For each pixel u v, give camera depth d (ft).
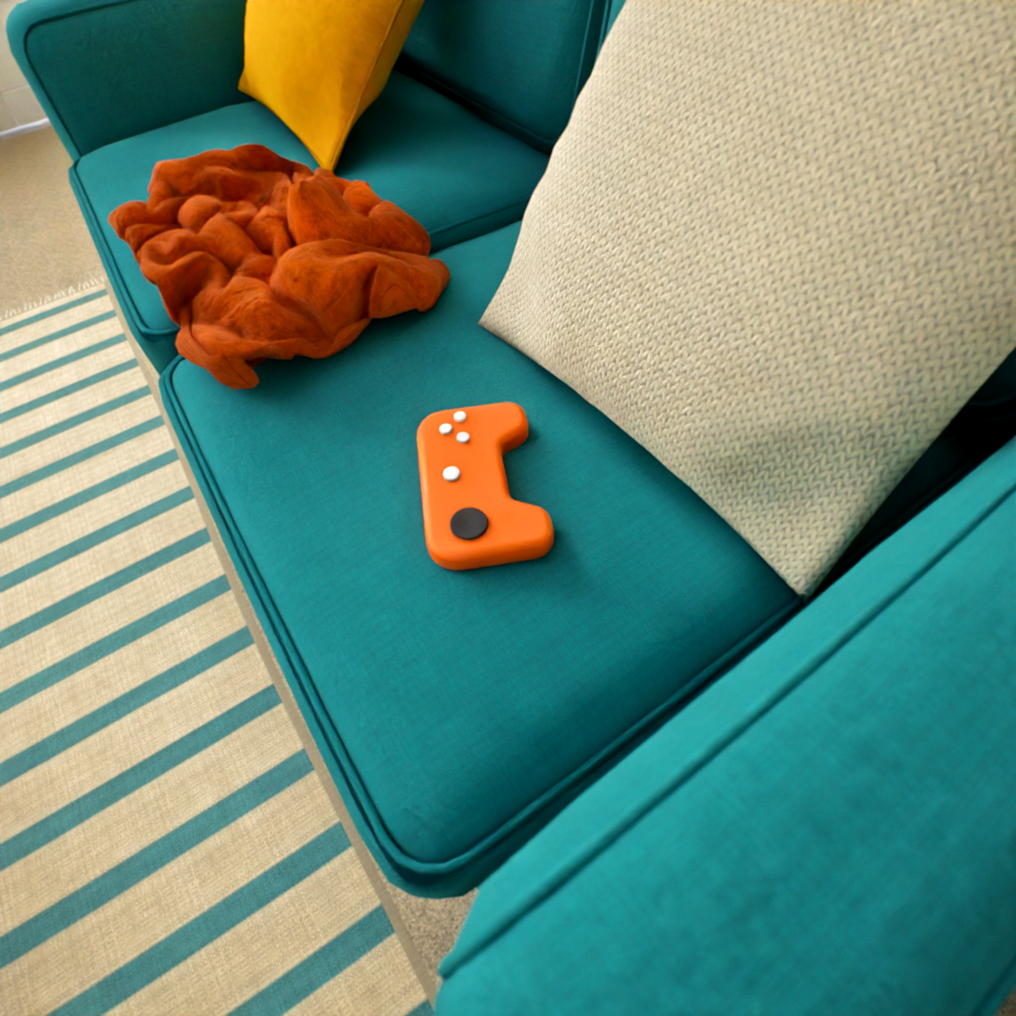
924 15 0.927
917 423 1.083
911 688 0.646
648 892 0.546
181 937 2.112
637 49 1.278
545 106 2.403
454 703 1.234
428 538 1.362
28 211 5.416
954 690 0.641
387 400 1.724
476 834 1.143
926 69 0.928
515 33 2.310
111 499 3.328
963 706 0.630
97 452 3.544
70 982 2.023
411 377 1.774
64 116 2.851
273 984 2.030
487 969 0.552
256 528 1.526
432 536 1.360
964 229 0.942
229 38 2.989
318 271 1.682
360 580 1.400
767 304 1.123
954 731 0.615
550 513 1.469
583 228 1.389
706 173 1.167
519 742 1.203
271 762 2.482
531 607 1.332
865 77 0.977
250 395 1.758
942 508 0.939
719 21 1.138
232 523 1.584
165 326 2.046
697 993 0.493
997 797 0.575
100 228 2.493
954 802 0.574
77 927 2.125
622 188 1.300
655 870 0.560
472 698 1.239
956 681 0.647
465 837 1.137
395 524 1.473
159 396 3.831
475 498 1.419
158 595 2.960
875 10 0.967
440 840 1.123
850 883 0.536
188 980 2.034
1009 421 1.843
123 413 3.738
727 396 1.218
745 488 1.329
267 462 1.613
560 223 1.446
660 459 1.442
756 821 0.575
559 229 1.449
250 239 1.952
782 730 0.644
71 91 2.773
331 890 2.204
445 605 1.342
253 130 2.818
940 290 0.980
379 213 1.951
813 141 1.035
